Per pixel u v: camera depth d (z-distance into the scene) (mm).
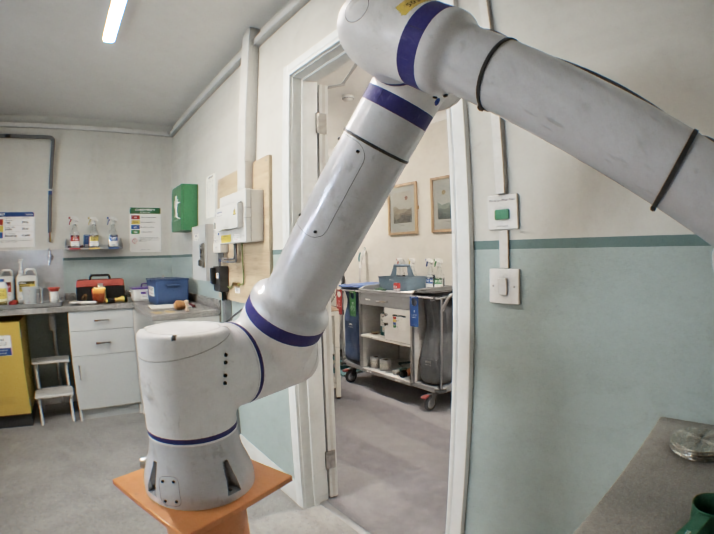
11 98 2362
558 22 805
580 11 759
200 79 2639
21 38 1659
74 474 1875
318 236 661
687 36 588
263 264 1968
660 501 411
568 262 840
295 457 1814
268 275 1928
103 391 2723
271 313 696
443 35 399
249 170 2040
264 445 2129
